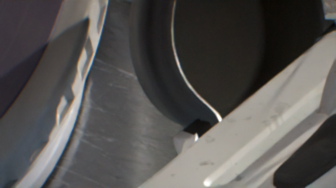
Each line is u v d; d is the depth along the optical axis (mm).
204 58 511
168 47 410
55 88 483
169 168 354
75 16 492
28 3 492
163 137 647
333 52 368
